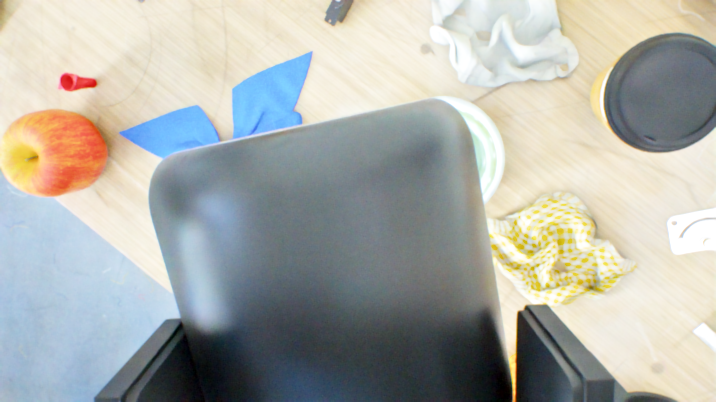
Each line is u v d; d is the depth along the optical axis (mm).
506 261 432
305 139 100
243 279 104
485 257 124
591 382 96
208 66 449
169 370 117
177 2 442
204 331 115
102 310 1589
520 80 392
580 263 423
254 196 99
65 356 1661
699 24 369
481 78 397
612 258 409
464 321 115
